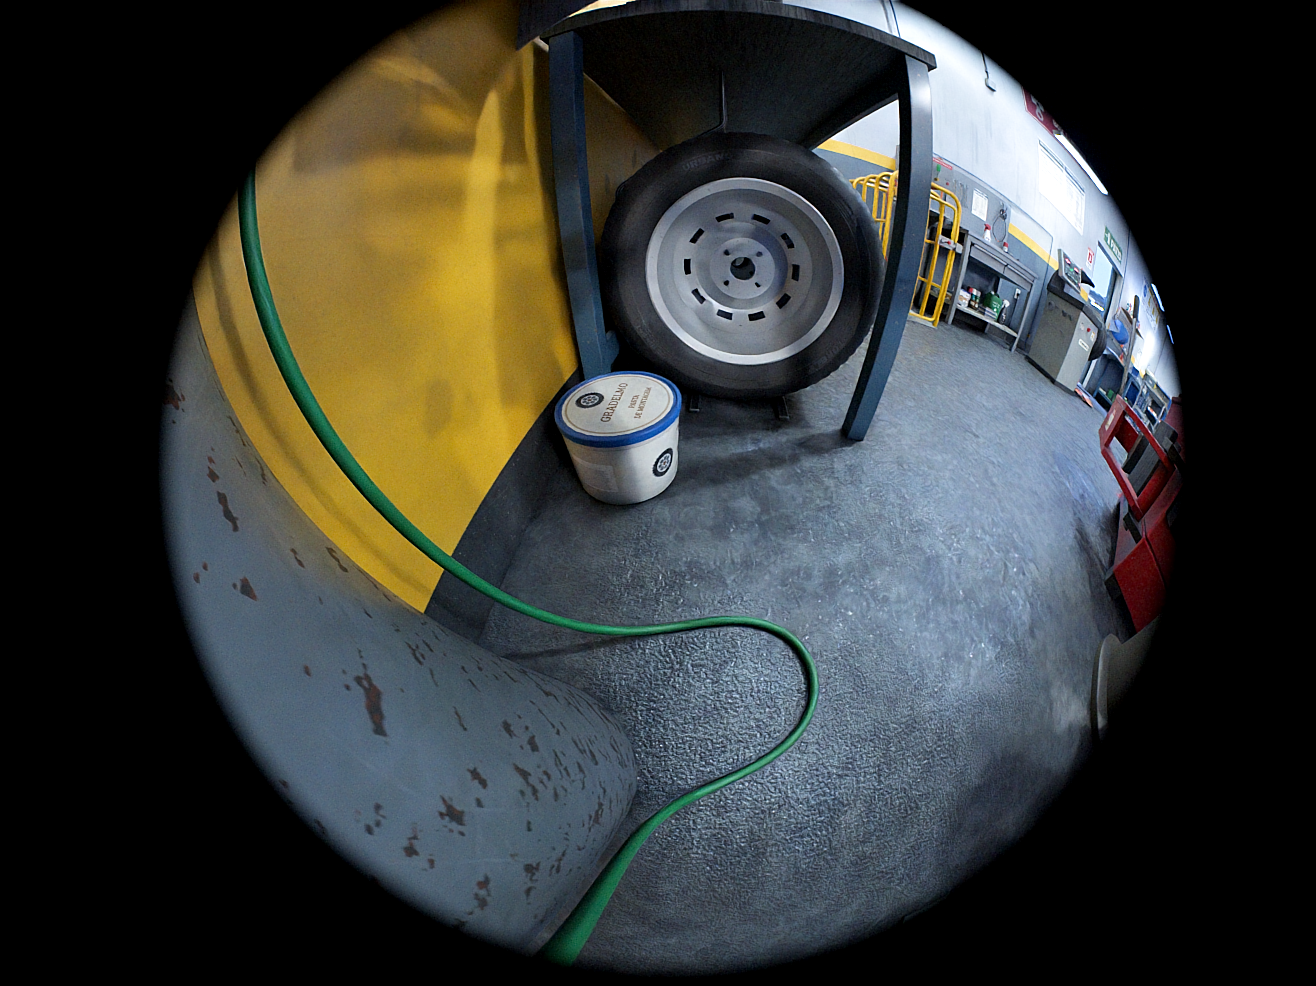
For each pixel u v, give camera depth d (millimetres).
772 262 553
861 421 569
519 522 444
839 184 328
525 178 290
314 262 79
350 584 54
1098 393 1393
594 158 458
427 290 212
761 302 646
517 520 439
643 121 582
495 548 381
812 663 294
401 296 183
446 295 240
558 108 227
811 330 553
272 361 71
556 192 342
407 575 222
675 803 163
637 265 505
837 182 326
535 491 492
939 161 690
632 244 474
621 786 147
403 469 223
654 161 362
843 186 329
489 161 211
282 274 55
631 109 478
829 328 535
